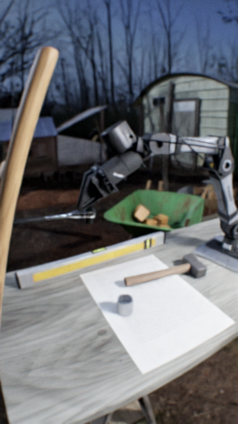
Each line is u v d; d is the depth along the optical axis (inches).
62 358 19.16
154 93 279.99
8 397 14.94
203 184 199.33
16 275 27.39
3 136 180.04
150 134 24.03
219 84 192.98
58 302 26.21
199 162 243.50
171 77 245.60
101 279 30.45
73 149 216.39
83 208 24.47
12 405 14.35
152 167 270.86
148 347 20.43
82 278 30.61
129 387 16.60
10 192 12.52
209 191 137.66
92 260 32.61
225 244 34.52
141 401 23.23
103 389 16.43
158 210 88.19
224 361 47.19
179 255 35.76
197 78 213.64
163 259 34.81
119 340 21.30
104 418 20.11
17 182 12.62
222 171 27.34
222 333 21.36
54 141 204.35
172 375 17.78
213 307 24.98
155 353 19.76
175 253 36.34
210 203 132.25
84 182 24.44
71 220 126.07
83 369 18.19
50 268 29.51
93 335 21.86
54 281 29.89
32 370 17.69
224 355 48.78
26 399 15.03
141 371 18.02
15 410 13.99
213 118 211.76
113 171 23.36
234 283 28.76
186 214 84.38
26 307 25.14
